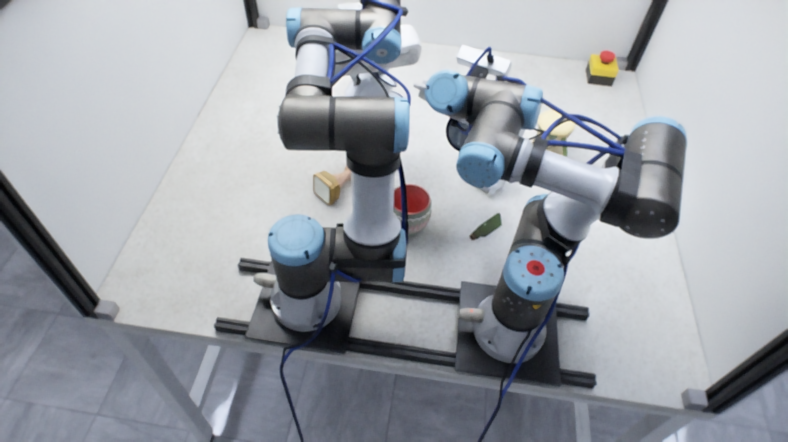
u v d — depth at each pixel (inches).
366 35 32.60
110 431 64.59
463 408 67.84
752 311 33.85
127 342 42.37
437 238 44.41
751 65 37.60
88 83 35.96
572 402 60.61
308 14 32.56
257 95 55.30
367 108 27.48
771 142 34.22
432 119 53.88
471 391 69.27
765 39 36.35
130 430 64.74
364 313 39.76
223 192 46.78
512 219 45.99
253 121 52.75
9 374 68.57
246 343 38.13
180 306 39.60
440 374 37.38
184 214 45.08
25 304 74.92
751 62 37.65
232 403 67.22
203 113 53.25
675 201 25.17
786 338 28.90
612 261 43.55
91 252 38.78
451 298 40.46
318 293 35.88
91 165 37.45
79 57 34.74
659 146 27.17
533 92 29.25
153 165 45.81
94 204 38.38
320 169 48.94
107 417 65.61
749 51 38.08
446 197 47.32
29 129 31.29
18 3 29.28
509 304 32.90
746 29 38.84
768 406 69.38
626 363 37.98
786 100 33.29
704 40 44.98
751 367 31.80
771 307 32.11
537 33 59.57
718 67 42.09
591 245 44.51
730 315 36.12
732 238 37.09
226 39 57.41
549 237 33.04
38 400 66.62
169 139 47.97
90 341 71.78
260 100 54.82
